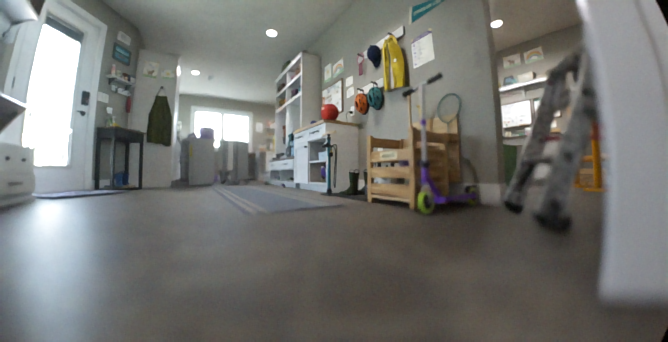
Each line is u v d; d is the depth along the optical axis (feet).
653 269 0.751
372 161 5.487
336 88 10.155
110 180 8.137
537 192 6.940
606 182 8.139
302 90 10.976
